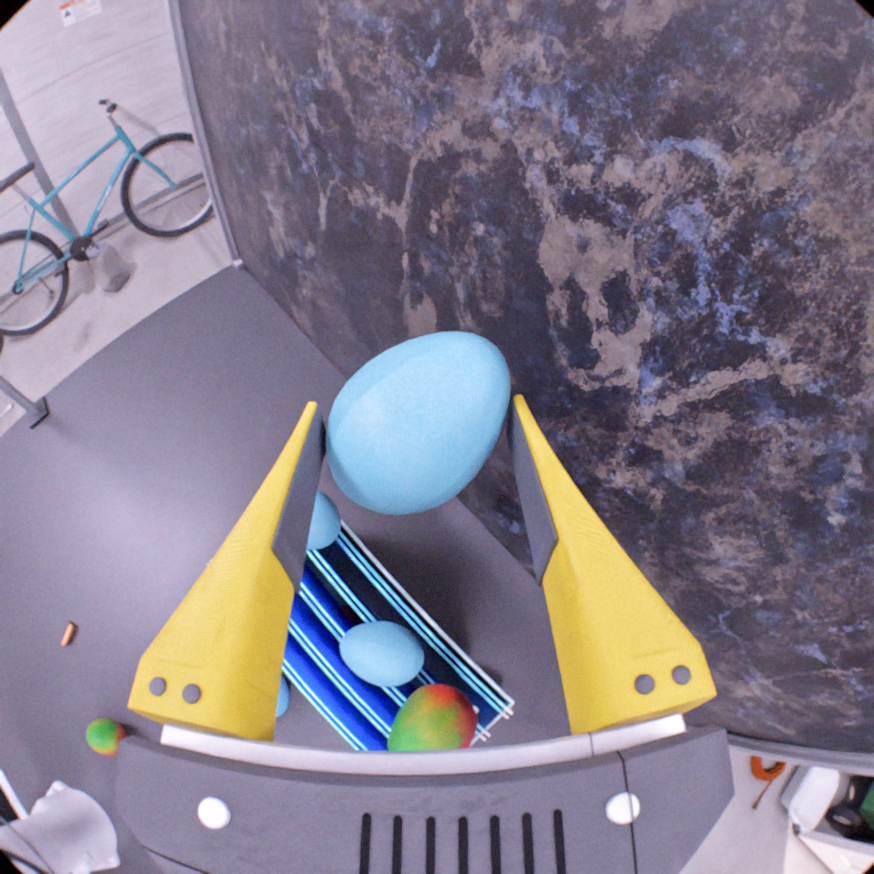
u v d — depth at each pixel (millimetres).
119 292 1645
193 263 1767
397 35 194
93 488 598
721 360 197
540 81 165
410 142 264
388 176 309
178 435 669
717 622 329
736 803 985
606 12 112
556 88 162
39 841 197
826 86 71
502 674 576
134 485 616
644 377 251
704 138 129
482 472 547
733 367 193
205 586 82
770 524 225
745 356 183
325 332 688
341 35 220
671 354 223
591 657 73
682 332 208
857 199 91
